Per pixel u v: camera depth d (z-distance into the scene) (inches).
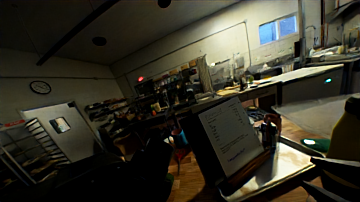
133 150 83.71
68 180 2.89
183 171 18.36
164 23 105.89
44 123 71.99
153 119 72.36
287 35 113.72
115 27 86.14
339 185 8.30
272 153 15.31
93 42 91.11
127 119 133.47
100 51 112.24
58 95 84.33
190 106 66.70
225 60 121.98
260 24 112.96
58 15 55.89
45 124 72.44
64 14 57.06
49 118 75.83
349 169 3.67
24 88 63.77
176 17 102.77
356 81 46.31
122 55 142.05
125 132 146.24
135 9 75.62
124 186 3.89
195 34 126.78
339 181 8.27
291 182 10.99
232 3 108.25
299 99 54.71
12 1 38.27
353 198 7.62
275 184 10.81
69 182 2.84
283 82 52.83
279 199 10.03
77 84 103.46
